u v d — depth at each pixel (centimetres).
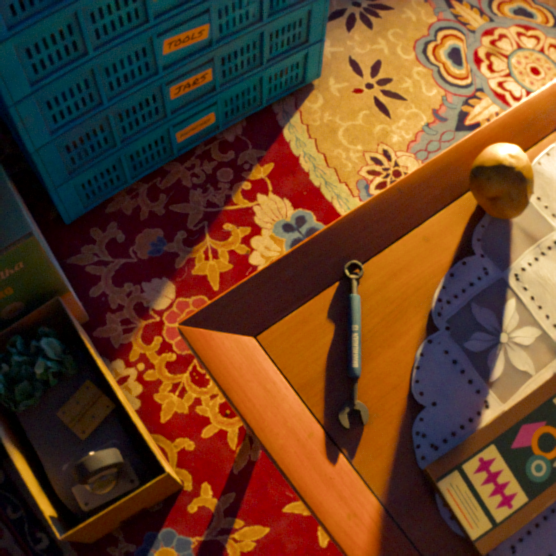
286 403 67.1
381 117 139.9
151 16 97.1
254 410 66.8
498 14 152.8
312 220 130.8
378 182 134.1
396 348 69.3
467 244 73.6
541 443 63.6
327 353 69.1
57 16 85.4
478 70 145.5
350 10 151.5
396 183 76.2
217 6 105.0
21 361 101.1
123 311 123.9
